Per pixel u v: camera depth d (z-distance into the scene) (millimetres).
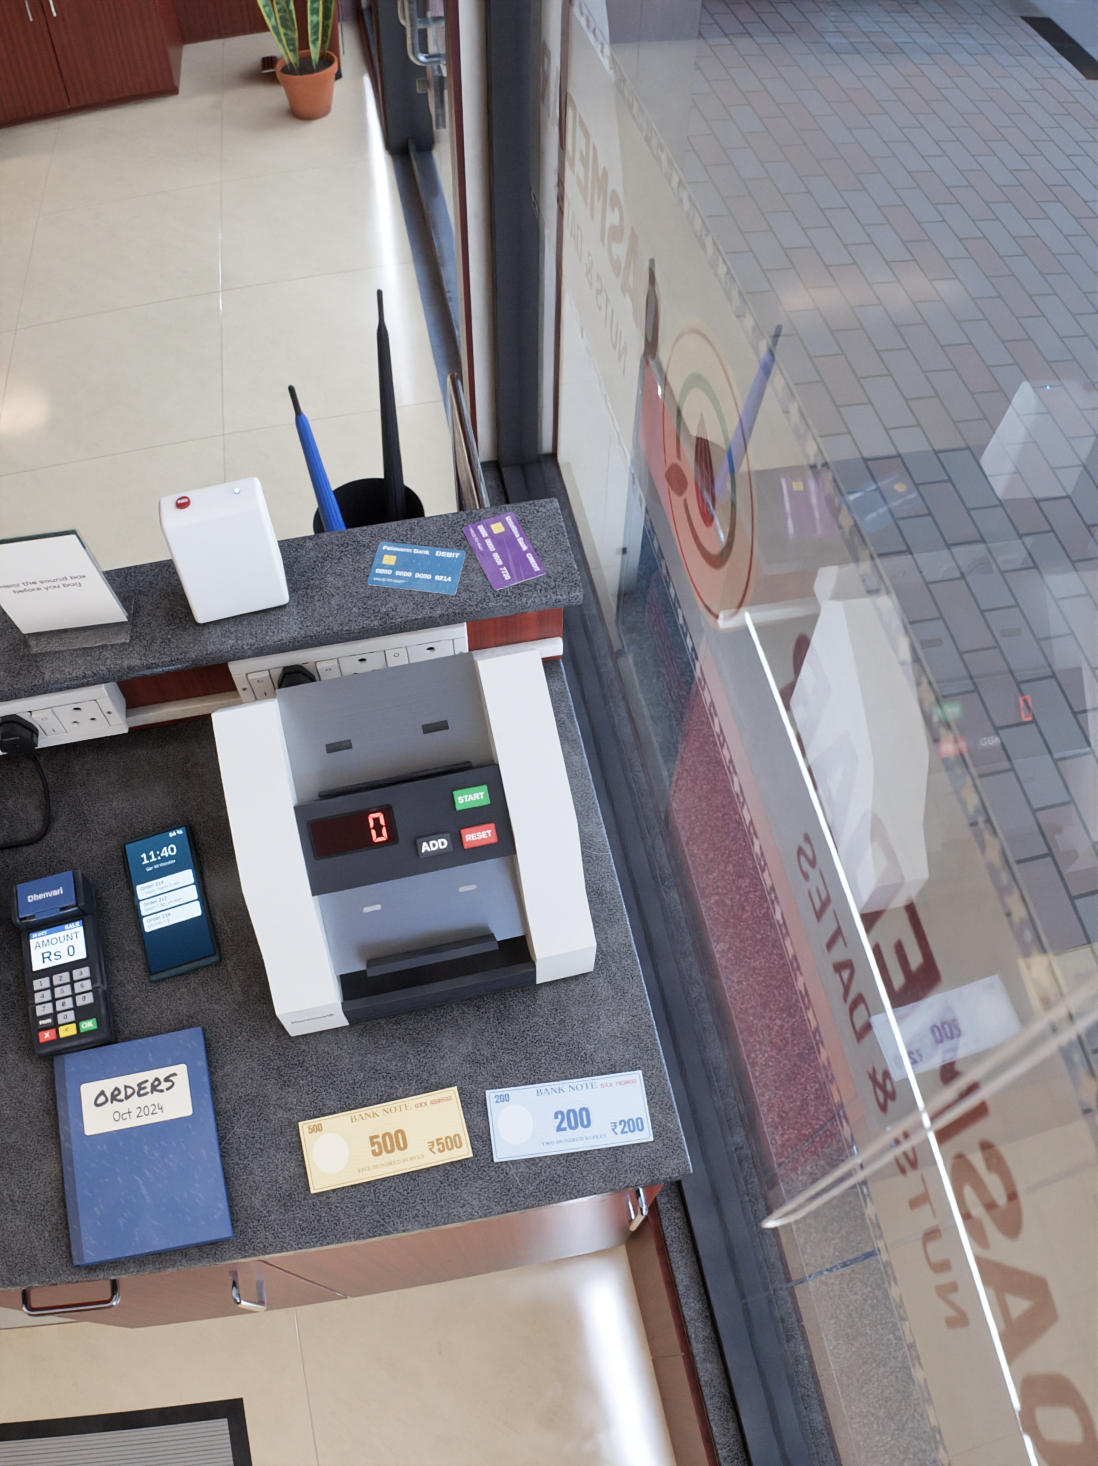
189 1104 980
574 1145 982
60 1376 1591
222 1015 1041
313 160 3440
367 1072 1017
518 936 1077
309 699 1006
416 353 2898
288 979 972
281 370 2860
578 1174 970
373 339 2929
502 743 982
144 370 2864
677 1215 1379
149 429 2739
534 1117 995
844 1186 474
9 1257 906
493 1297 1697
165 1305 1338
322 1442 1563
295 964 974
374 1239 948
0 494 2619
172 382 2836
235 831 943
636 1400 1612
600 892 1120
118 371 2863
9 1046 1014
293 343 2920
